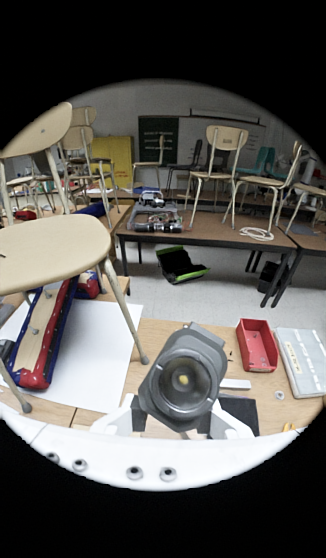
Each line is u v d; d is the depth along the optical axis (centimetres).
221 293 203.1
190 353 9.5
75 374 58.3
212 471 5.4
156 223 154.4
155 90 348.2
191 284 215.3
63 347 66.3
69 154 429.4
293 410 48.4
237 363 62.5
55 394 52.6
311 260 268.0
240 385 53.9
